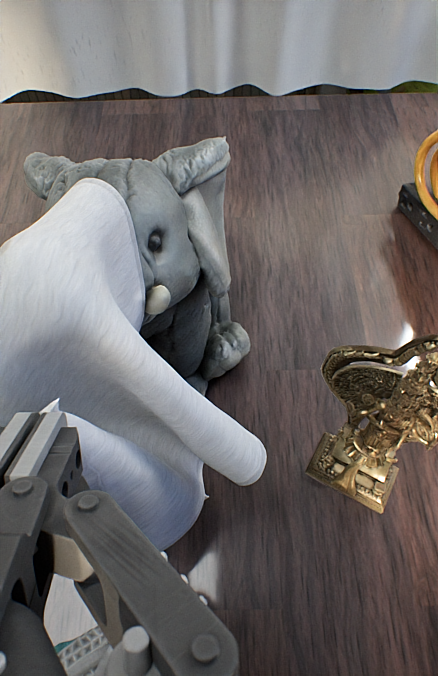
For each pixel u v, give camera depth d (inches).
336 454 14.60
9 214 21.71
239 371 17.49
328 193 22.00
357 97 25.62
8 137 24.47
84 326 7.07
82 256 7.36
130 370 7.77
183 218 11.64
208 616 3.62
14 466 5.36
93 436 7.38
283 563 14.23
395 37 23.62
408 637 13.22
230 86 26.08
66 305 6.82
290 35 23.28
